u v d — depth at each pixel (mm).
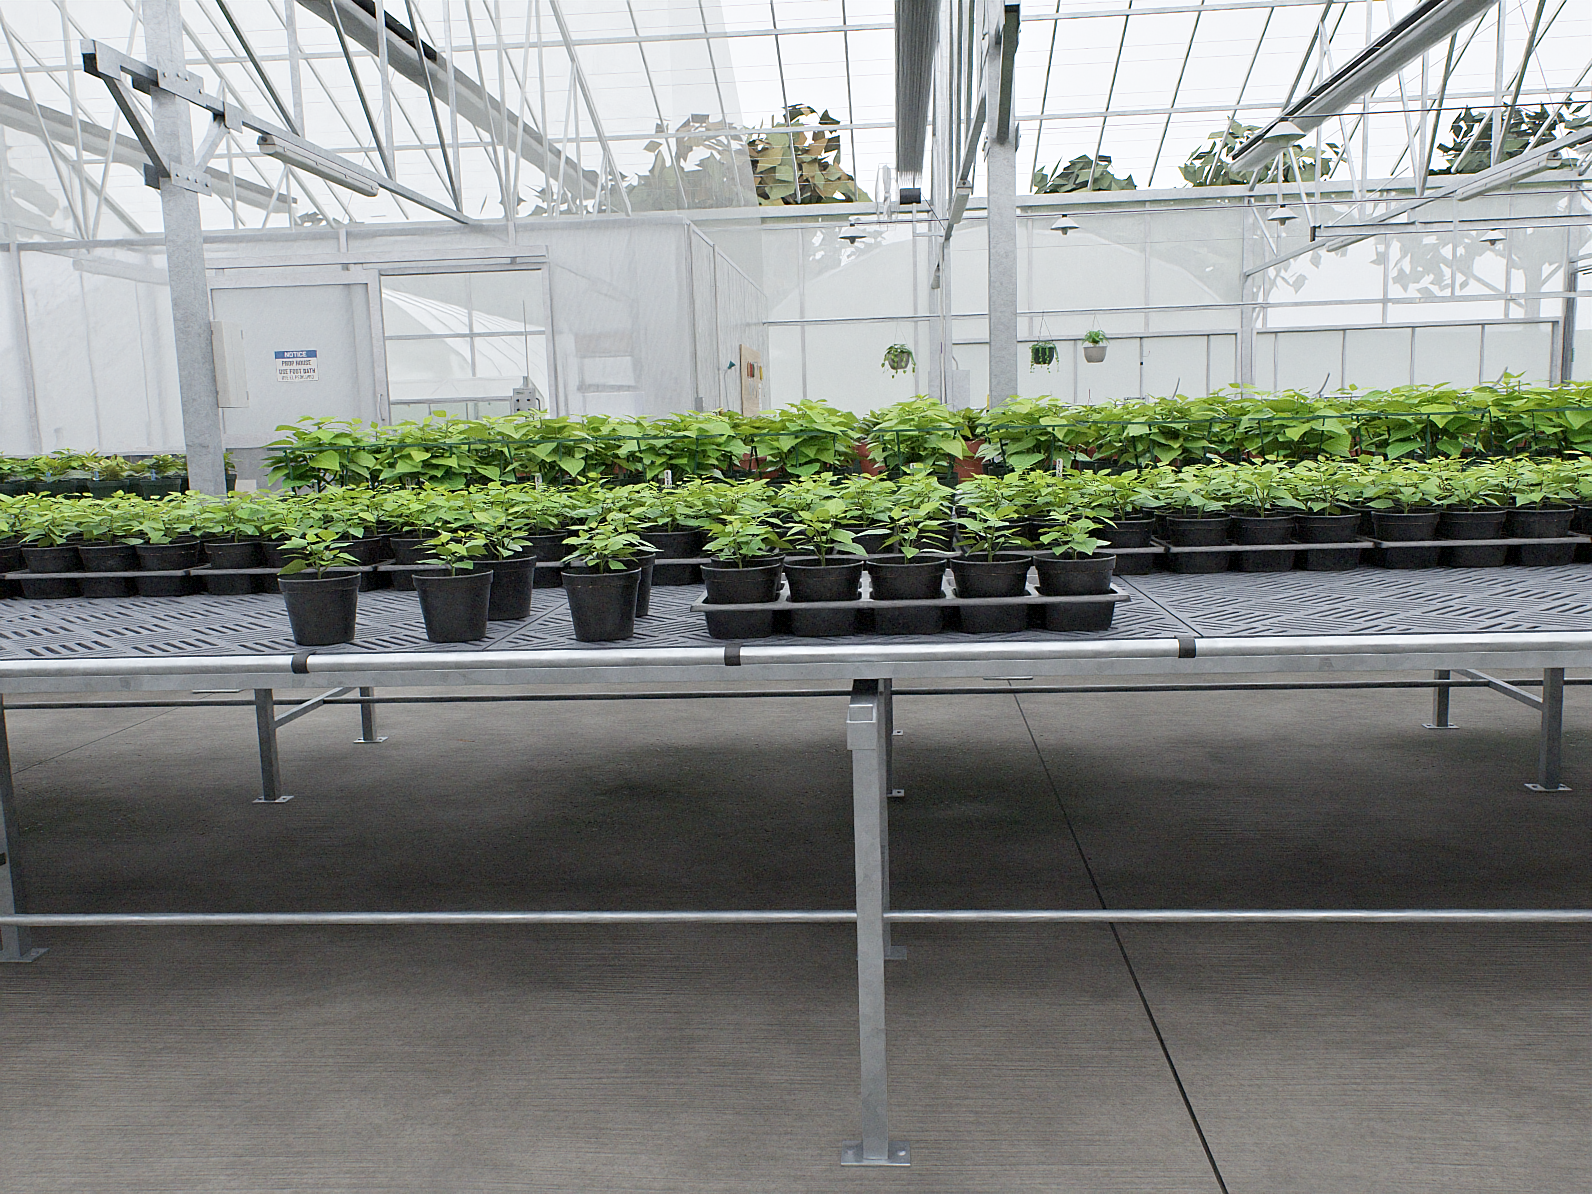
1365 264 13827
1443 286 13802
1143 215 13918
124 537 2743
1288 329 13924
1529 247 13688
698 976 2505
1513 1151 1845
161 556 2494
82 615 2276
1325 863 3017
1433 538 2349
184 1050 2273
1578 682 3835
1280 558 2346
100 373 9100
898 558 1883
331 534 1875
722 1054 2193
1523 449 3881
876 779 1782
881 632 1801
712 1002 2390
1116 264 14007
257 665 1788
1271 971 2450
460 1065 2185
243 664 1790
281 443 3242
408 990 2485
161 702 4163
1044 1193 1776
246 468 9012
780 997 2402
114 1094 2129
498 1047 2244
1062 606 1776
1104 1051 2163
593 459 3520
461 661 1767
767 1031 2270
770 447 3144
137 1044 2302
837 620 1794
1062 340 14220
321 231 8852
